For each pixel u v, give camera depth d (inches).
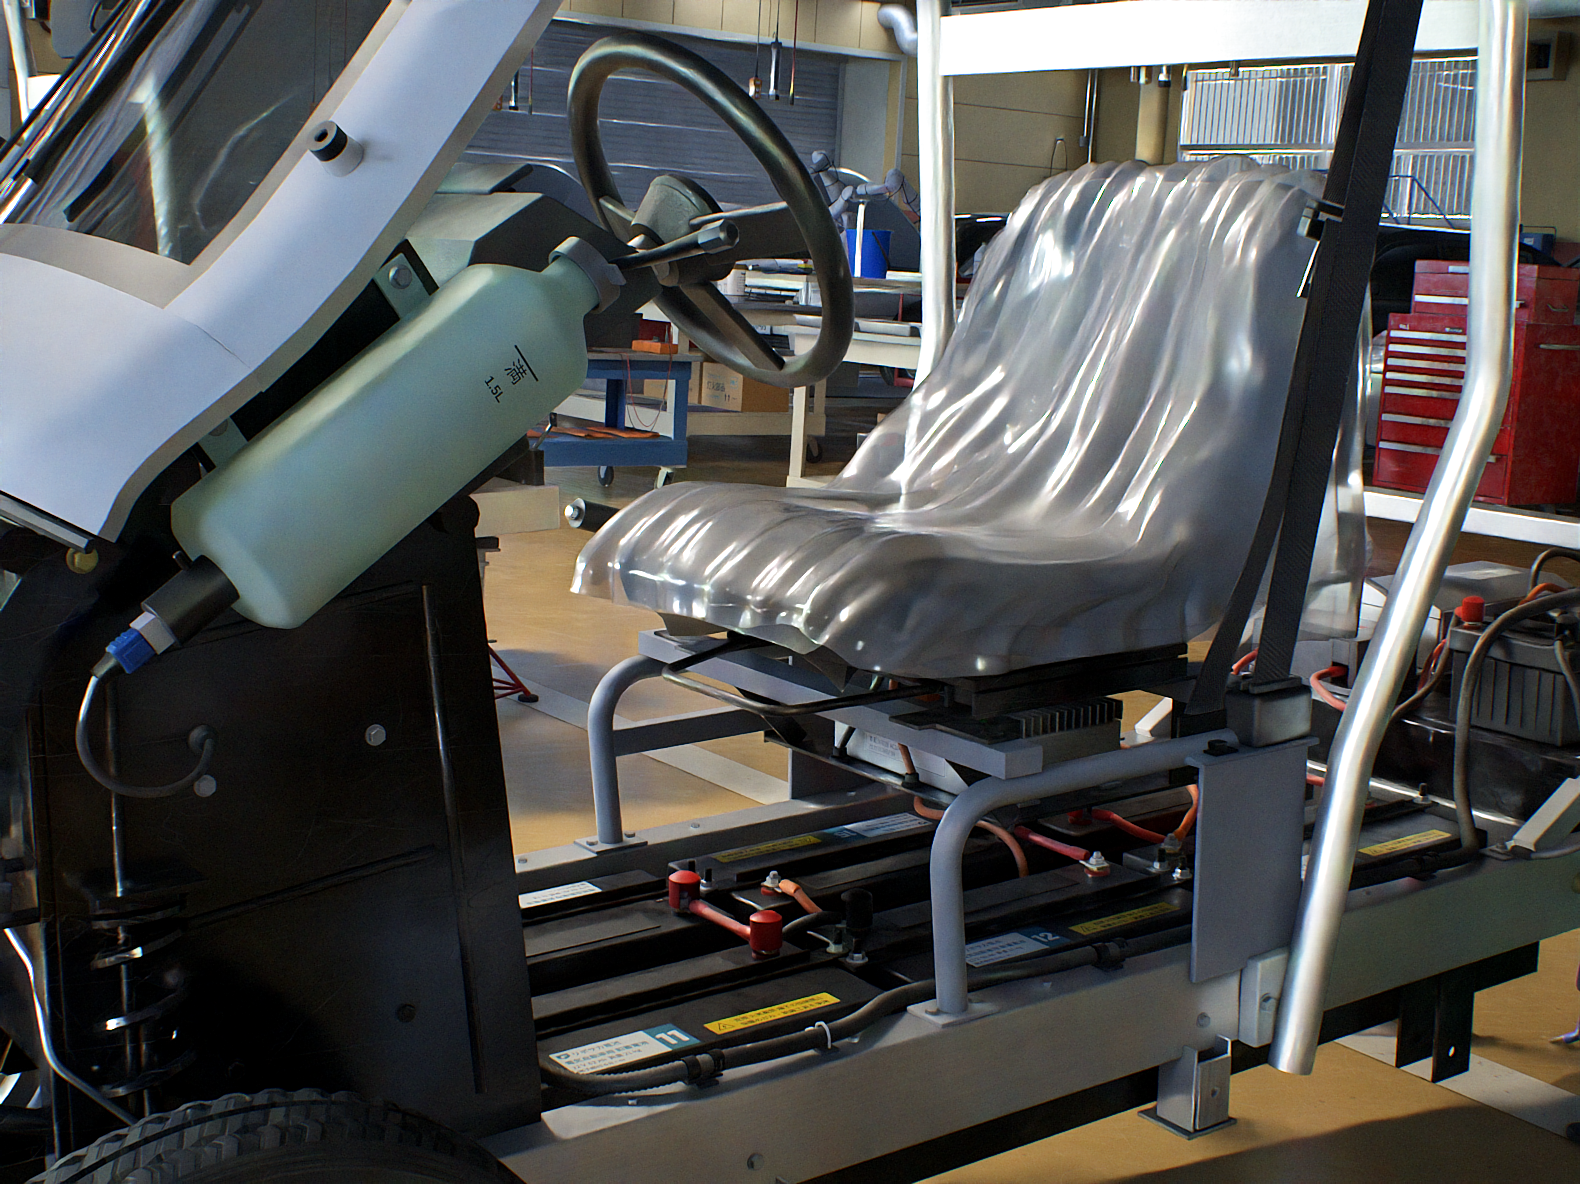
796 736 83.50
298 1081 55.35
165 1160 45.63
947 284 93.81
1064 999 69.21
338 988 55.58
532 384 51.41
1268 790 72.84
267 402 51.73
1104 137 977.75
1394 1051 108.06
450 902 57.09
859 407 554.10
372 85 49.79
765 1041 63.49
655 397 412.37
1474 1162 95.01
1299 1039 73.40
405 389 49.73
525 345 51.11
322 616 53.62
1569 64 802.65
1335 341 71.07
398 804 55.71
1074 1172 91.49
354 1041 56.10
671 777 155.64
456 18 49.47
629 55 66.34
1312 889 73.28
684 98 901.54
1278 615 72.67
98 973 51.76
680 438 323.29
